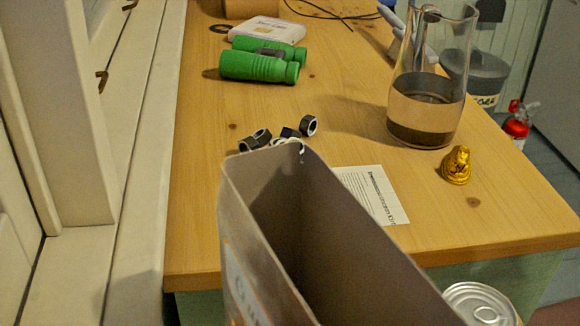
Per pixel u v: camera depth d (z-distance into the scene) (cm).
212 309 58.2
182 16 86.7
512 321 41.8
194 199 61.9
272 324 25.2
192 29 112.0
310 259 36.0
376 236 25.6
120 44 75.2
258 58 86.9
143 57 70.9
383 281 26.5
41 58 31.7
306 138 74.3
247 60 86.7
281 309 23.3
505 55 240.0
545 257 62.7
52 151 36.2
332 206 30.3
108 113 57.2
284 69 86.6
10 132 33.4
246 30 103.8
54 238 39.8
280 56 89.8
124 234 40.6
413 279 23.1
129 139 52.6
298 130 76.2
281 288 22.8
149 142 52.2
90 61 35.6
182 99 83.6
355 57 100.6
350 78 92.1
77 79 33.0
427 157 71.1
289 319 22.6
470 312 42.6
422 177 67.0
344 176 66.7
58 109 34.2
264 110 81.0
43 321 32.9
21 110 33.0
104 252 38.8
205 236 56.5
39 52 31.4
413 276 23.0
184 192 63.0
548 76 227.7
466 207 61.9
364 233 27.0
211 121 77.7
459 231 58.2
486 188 65.3
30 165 35.3
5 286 31.5
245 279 28.4
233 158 29.6
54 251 38.5
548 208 62.0
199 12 122.5
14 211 34.2
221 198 29.6
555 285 160.2
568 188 206.5
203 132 75.0
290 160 31.9
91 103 35.5
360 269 28.9
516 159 71.4
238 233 27.6
